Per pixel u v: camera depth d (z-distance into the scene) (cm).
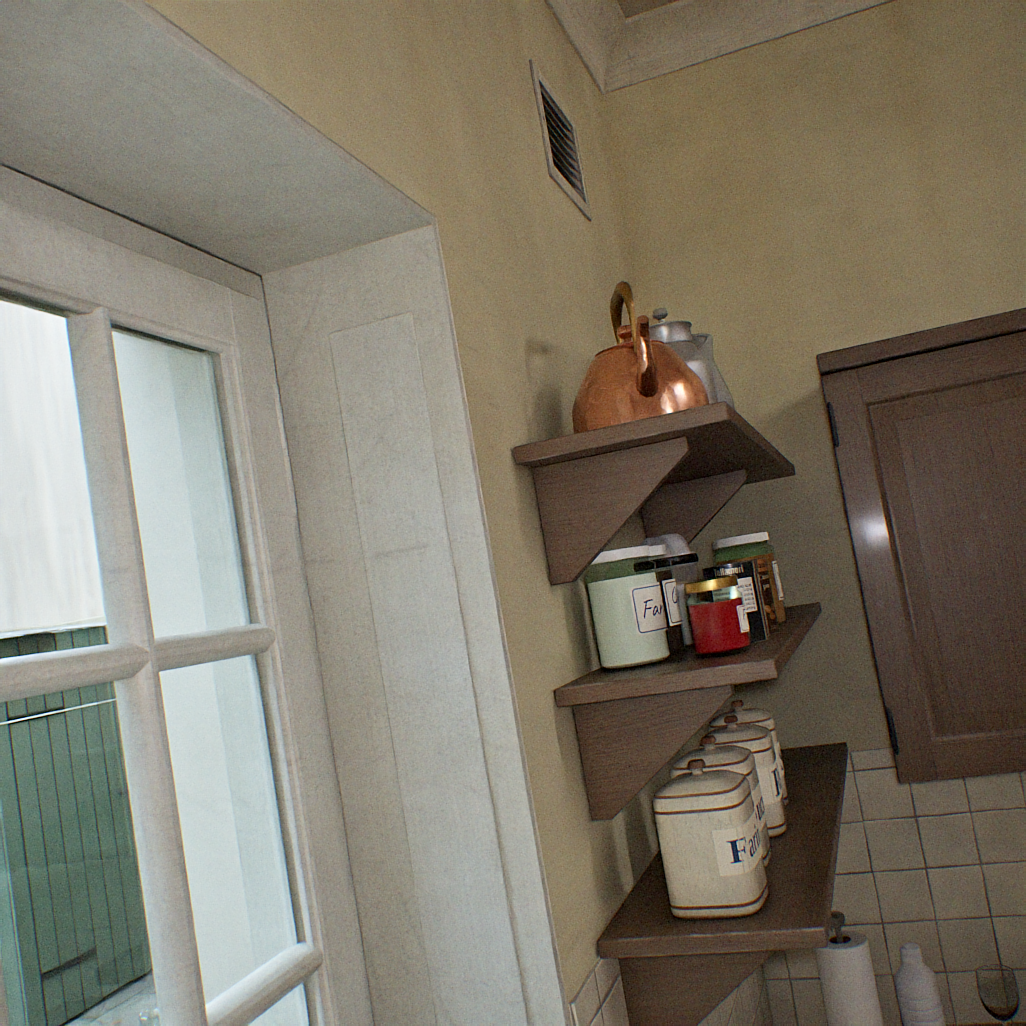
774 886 127.9
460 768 110.4
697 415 116.9
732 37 222.5
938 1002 191.3
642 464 124.9
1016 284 205.0
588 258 187.2
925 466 177.2
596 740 126.0
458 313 115.6
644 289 229.2
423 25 122.7
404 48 114.9
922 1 211.8
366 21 105.6
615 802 125.0
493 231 134.2
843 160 216.1
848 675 213.6
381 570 113.9
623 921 124.3
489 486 114.8
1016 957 201.7
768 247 220.7
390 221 110.4
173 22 71.4
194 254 108.2
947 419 176.2
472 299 121.1
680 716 122.7
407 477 113.2
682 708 122.7
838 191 216.3
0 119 77.6
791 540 217.9
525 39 171.9
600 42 222.1
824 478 216.0
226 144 87.4
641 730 124.2
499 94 149.7
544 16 189.9
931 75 210.9
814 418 216.9
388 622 113.5
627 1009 124.0
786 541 218.2
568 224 176.8
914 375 178.0
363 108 100.6
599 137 220.7
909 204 211.8
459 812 110.4
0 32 67.3
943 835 206.4
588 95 217.6
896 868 209.1
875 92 214.4
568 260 171.8
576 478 127.5
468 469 111.4
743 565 139.8
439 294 113.0
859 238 214.8
